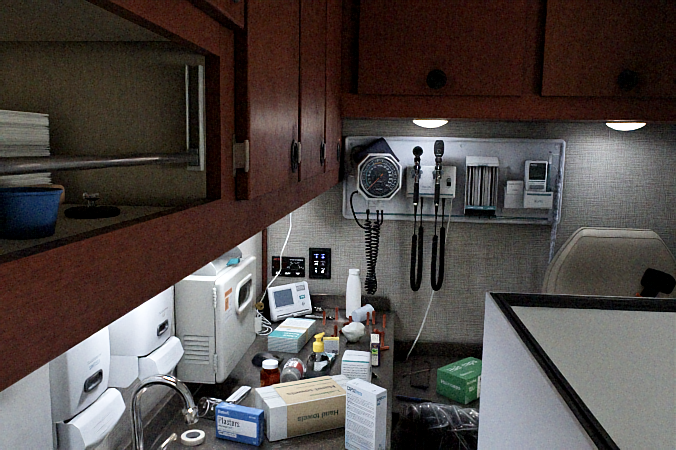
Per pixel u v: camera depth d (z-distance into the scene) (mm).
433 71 1921
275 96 925
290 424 1294
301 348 1874
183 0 579
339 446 1268
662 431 1091
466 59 1909
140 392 985
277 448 1255
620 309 1048
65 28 637
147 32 652
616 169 2176
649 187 2172
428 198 2241
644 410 1089
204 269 1446
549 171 2131
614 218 2200
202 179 724
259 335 1994
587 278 2078
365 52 1939
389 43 1927
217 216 711
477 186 2187
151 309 1042
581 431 554
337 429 1344
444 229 2207
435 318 2321
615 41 1855
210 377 1432
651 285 2048
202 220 656
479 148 2197
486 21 1887
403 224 2285
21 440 664
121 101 721
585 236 2074
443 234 2209
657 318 1064
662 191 2169
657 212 2181
